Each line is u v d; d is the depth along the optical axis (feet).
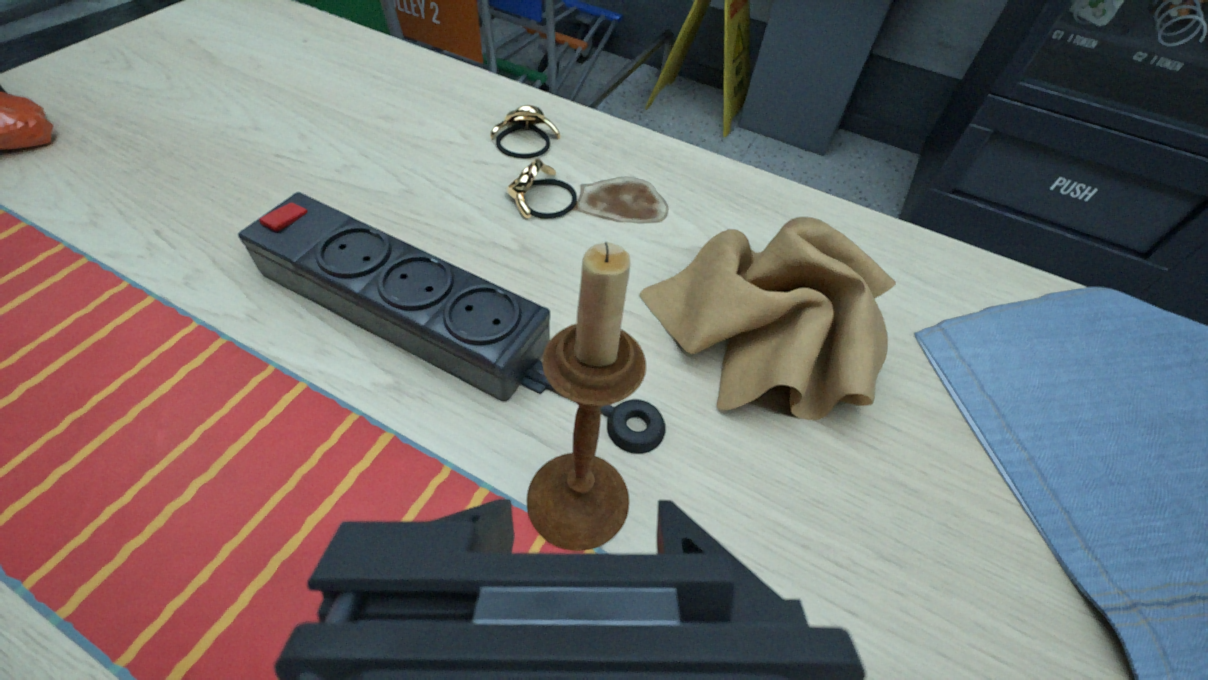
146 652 0.885
